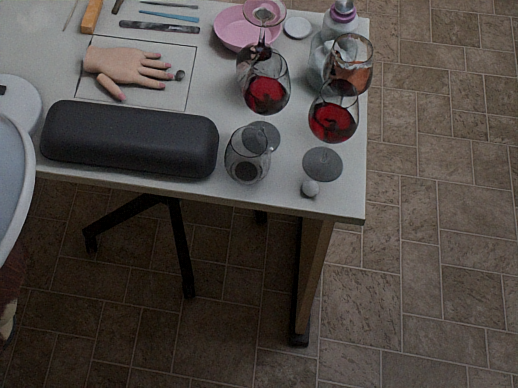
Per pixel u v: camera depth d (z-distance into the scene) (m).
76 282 2.262
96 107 1.618
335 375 2.086
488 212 2.345
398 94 2.607
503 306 2.179
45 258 2.309
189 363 2.117
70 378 2.106
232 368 2.105
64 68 1.759
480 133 2.507
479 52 2.698
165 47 1.784
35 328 2.189
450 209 2.355
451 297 2.198
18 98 1.683
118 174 1.592
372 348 2.123
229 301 2.212
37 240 2.344
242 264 2.275
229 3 1.856
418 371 2.085
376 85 2.632
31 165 1.006
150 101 1.697
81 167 1.605
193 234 2.336
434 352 2.112
